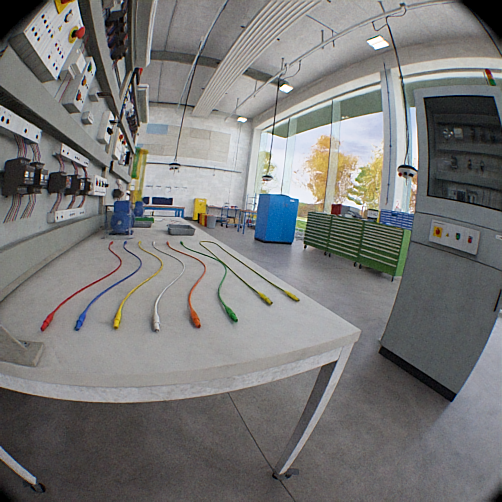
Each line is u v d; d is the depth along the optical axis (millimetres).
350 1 1651
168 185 10674
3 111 105
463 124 820
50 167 427
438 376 933
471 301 802
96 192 910
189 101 9055
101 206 1136
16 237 302
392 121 3911
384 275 4294
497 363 993
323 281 3317
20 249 280
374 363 1358
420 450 555
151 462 548
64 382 167
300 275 3499
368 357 1437
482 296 731
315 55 4510
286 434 803
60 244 517
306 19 2827
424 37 1687
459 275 893
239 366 265
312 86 6478
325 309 453
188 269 614
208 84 6286
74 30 137
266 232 6300
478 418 554
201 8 2534
